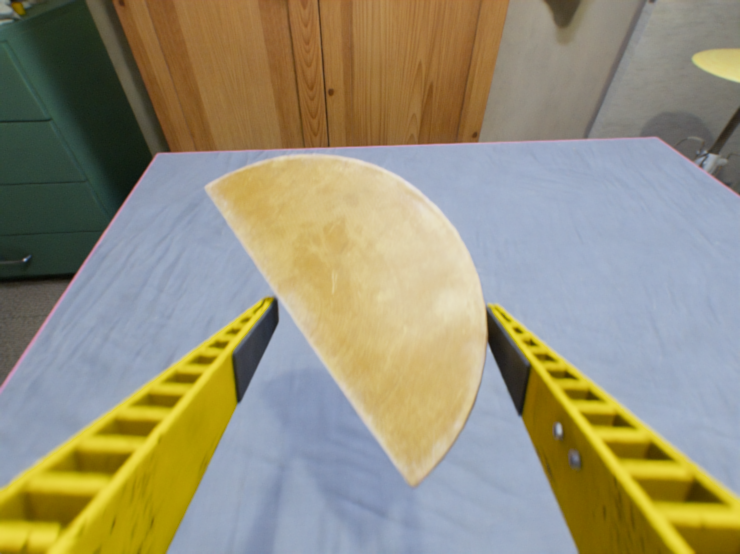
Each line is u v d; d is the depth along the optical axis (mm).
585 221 564
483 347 124
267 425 341
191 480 83
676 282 474
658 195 615
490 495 302
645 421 346
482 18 862
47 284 1467
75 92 1139
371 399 120
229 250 511
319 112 979
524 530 285
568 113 1640
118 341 405
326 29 851
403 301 131
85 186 1173
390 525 287
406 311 129
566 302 449
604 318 432
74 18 1152
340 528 285
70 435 333
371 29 864
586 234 541
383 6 836
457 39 894
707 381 376
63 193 1183
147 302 444
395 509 294
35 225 1256
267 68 903
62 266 1387
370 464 318
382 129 1033
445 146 734
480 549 277
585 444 74
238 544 278
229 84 921
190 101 940
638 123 1418
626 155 713
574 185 636
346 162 154
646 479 65
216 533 282
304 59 890
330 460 320
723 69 918
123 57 1353
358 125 1019
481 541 280
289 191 151
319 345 127
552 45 1444
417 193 145
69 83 1115
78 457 68
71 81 1124
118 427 76
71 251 1343
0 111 1002
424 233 139
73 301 444
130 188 1409
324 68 907
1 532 52
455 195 611
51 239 1300
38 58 1003
